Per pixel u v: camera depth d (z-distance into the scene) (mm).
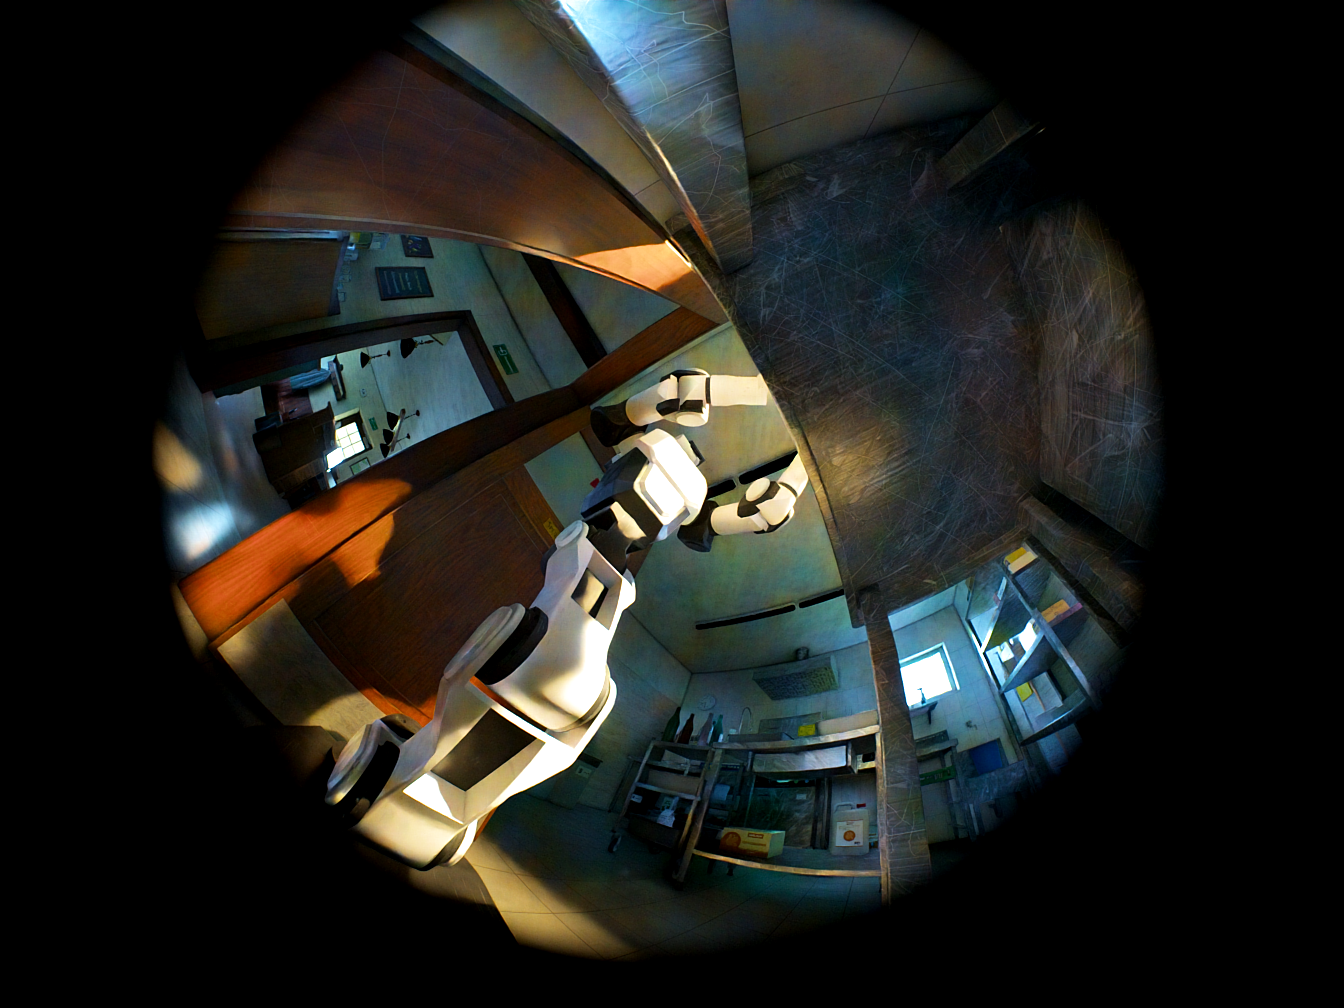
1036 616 376
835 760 611
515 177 93
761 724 1938
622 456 856
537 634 267
